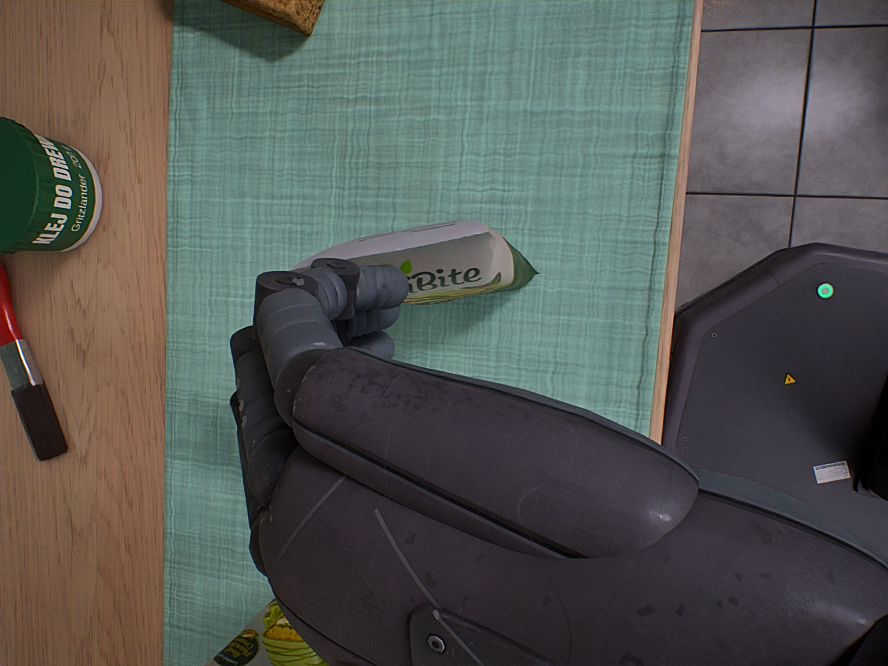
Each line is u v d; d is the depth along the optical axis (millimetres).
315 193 391
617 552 75
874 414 850
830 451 868
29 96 444
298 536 100
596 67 341
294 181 394
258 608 427
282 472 105
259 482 108
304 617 108
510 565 81
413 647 89
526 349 364
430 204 372
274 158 396
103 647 469
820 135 1060
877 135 1038
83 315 447
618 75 338
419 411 87
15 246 385
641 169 339
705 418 909
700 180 1116
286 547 102
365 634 97
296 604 108
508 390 90
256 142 398
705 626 68
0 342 453
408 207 376
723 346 894
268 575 113
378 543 91
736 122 1093
